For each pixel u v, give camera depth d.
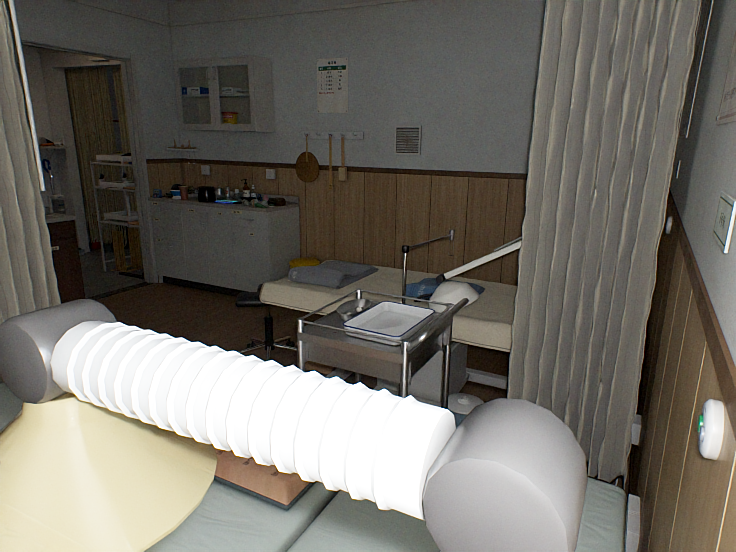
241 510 1.165
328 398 0.362
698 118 1.569
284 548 1.086
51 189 6.009
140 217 4.962
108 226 6.227
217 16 4.628
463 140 3.846
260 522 1.130
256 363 0.414
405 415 0.340
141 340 0.458
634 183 1.484
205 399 0.395
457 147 3.878
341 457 0.338
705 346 0.750
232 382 0.393
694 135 1.612
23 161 1.799
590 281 1.656
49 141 5.956
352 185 4.364
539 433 0.310
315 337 1.640
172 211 4.794
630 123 1.525
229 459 1.251
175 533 1.100
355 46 4.082
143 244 5.029
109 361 0.446
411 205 4.152
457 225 4.008
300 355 1.688
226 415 0.382
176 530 1.108
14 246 1.844
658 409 1.349
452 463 0.294
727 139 0.887
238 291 4.705
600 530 1.123
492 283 2.977
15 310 1.837
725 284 0.689
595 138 1.579
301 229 4.713
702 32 2.037
